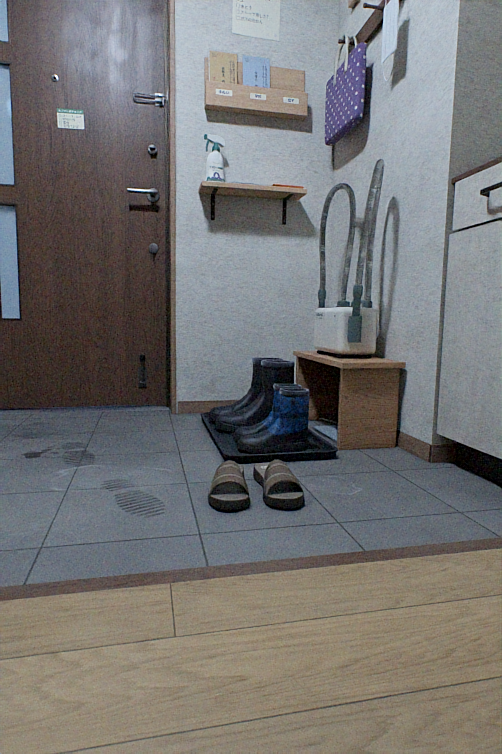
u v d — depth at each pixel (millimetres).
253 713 513
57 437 1676
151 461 1412
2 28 1967
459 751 472
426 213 1450
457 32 1299
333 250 2168
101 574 787
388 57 1664
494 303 1186
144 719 504
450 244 1354
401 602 721
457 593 747
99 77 2047
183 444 1608
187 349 2109
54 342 2137
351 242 1801
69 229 2094
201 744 475
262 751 468
